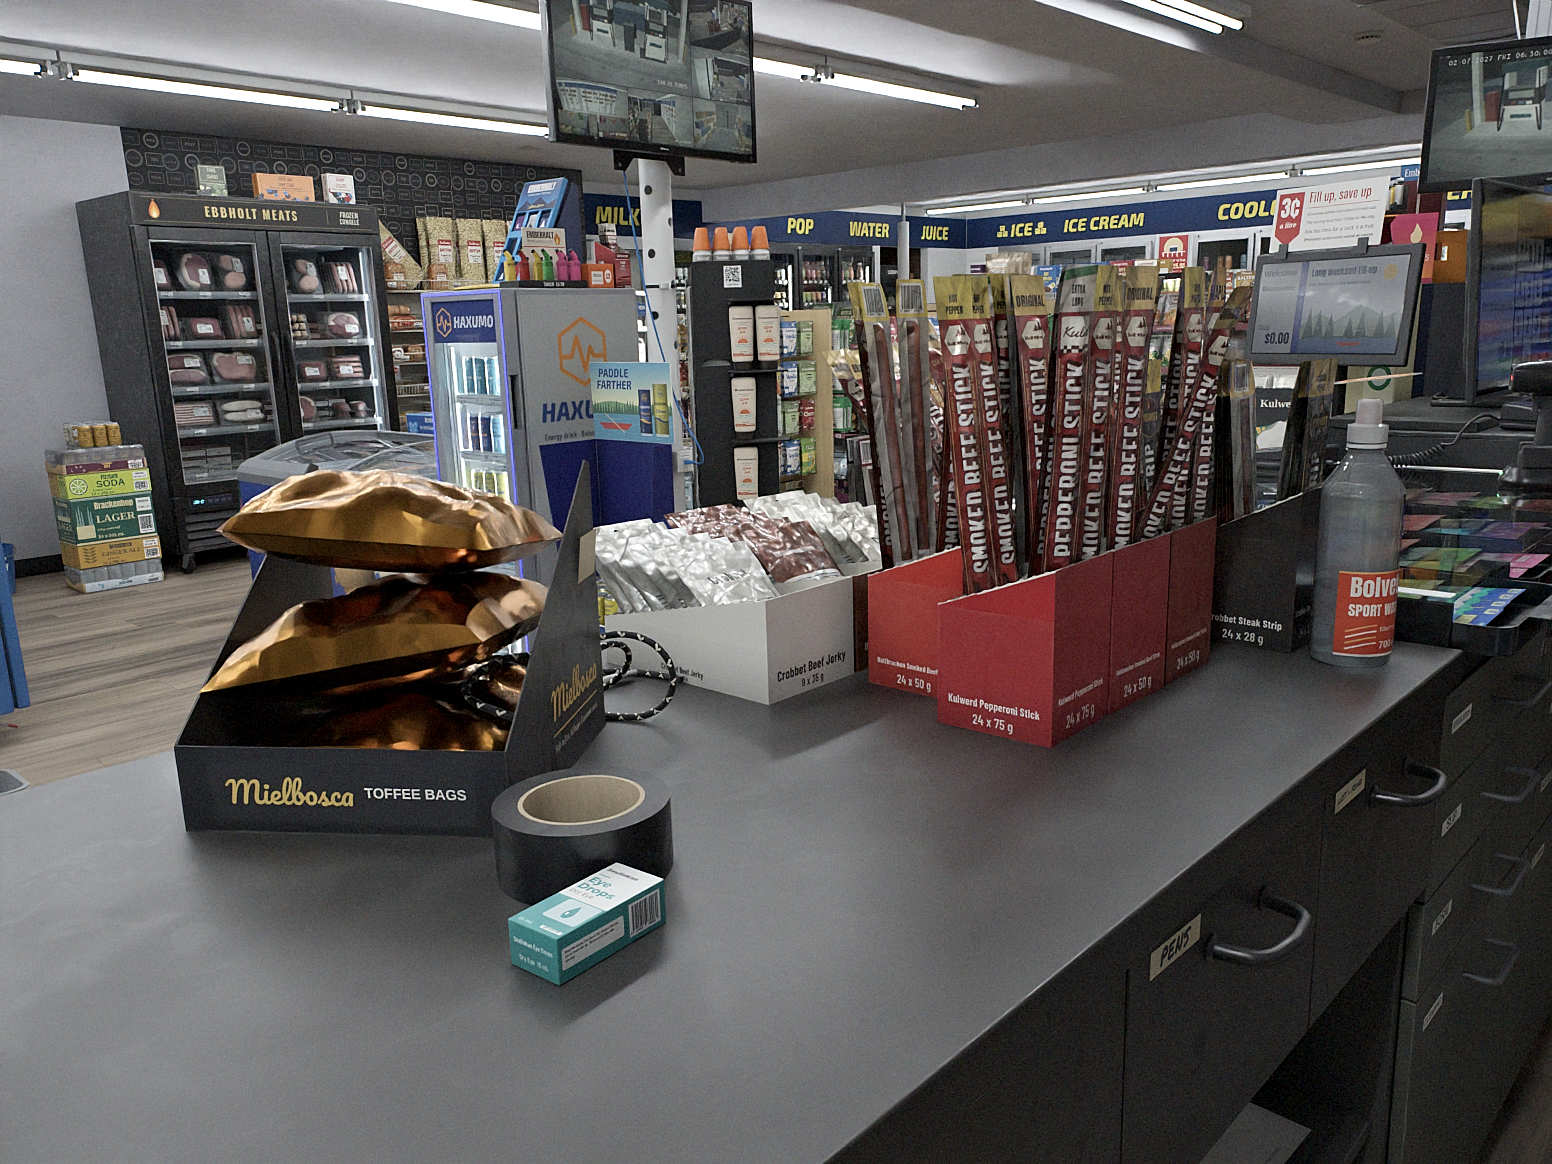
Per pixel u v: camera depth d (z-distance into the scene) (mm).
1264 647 1235
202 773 852
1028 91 6451
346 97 5876
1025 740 990
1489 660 1368
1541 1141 1899
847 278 12579
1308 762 930
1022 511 1092
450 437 3851
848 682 1166
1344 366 2627
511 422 3558
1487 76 2715
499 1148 521
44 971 681
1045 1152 686
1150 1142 801
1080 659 995
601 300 3743
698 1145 519
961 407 999
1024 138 8187
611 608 3364
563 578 941
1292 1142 1320
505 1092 559
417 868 792
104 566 6294
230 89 5497
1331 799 997
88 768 3713
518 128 6616
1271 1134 1333
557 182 3875
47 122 6543
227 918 734
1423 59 6016
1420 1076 1380
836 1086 555
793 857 791
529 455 3621
